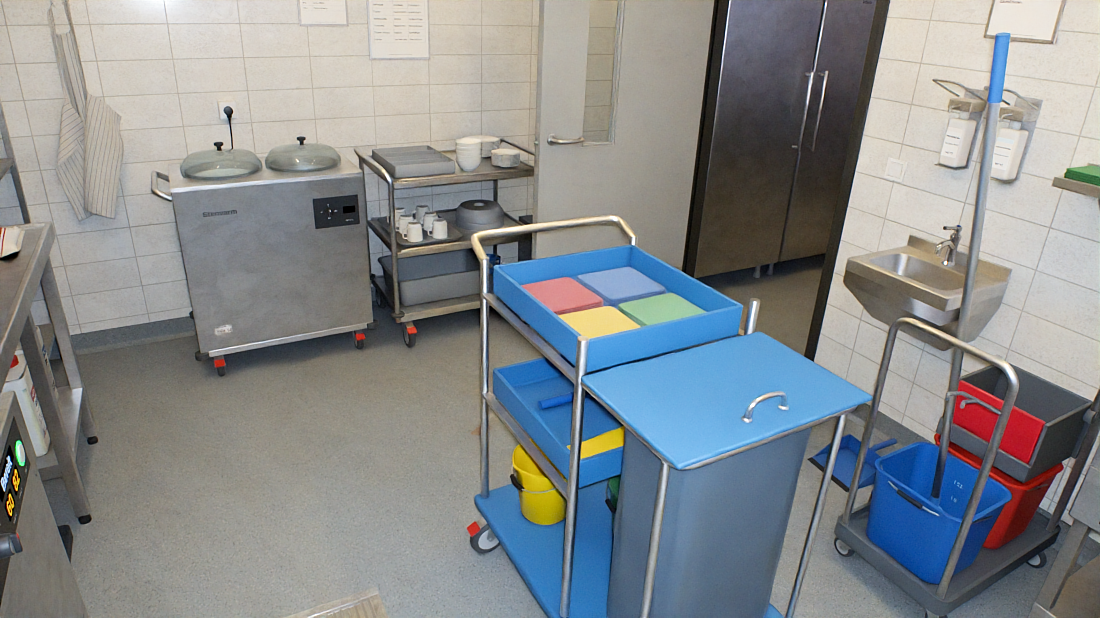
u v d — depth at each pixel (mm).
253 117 3244
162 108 3044
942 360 2590
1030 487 1974
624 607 1580
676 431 1277
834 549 2271
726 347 1595
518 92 3857
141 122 3024
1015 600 2082
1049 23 2069
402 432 2787
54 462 2118
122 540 2169
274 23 3136
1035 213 2209
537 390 2020
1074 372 2178
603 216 2102
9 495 1252
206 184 2778
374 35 3365
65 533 2156
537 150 3127
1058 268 2173
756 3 3552
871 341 2864
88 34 2807
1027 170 2209
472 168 3332
